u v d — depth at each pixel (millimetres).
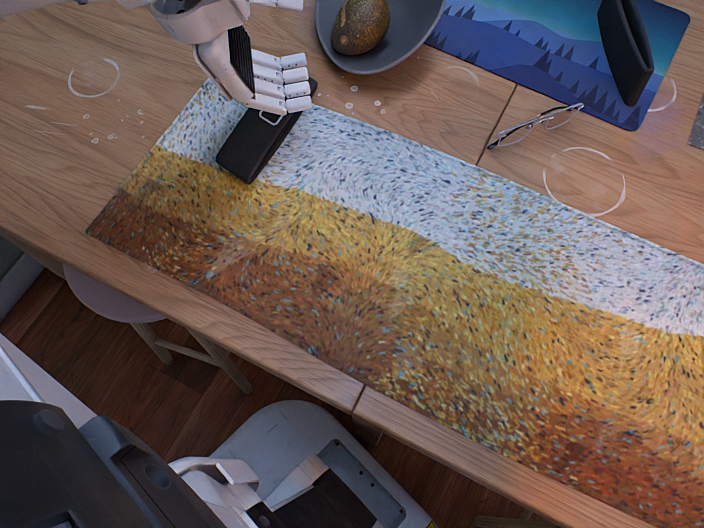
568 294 609
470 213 652
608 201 659
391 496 1070
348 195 664
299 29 778
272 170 679
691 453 538
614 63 726
